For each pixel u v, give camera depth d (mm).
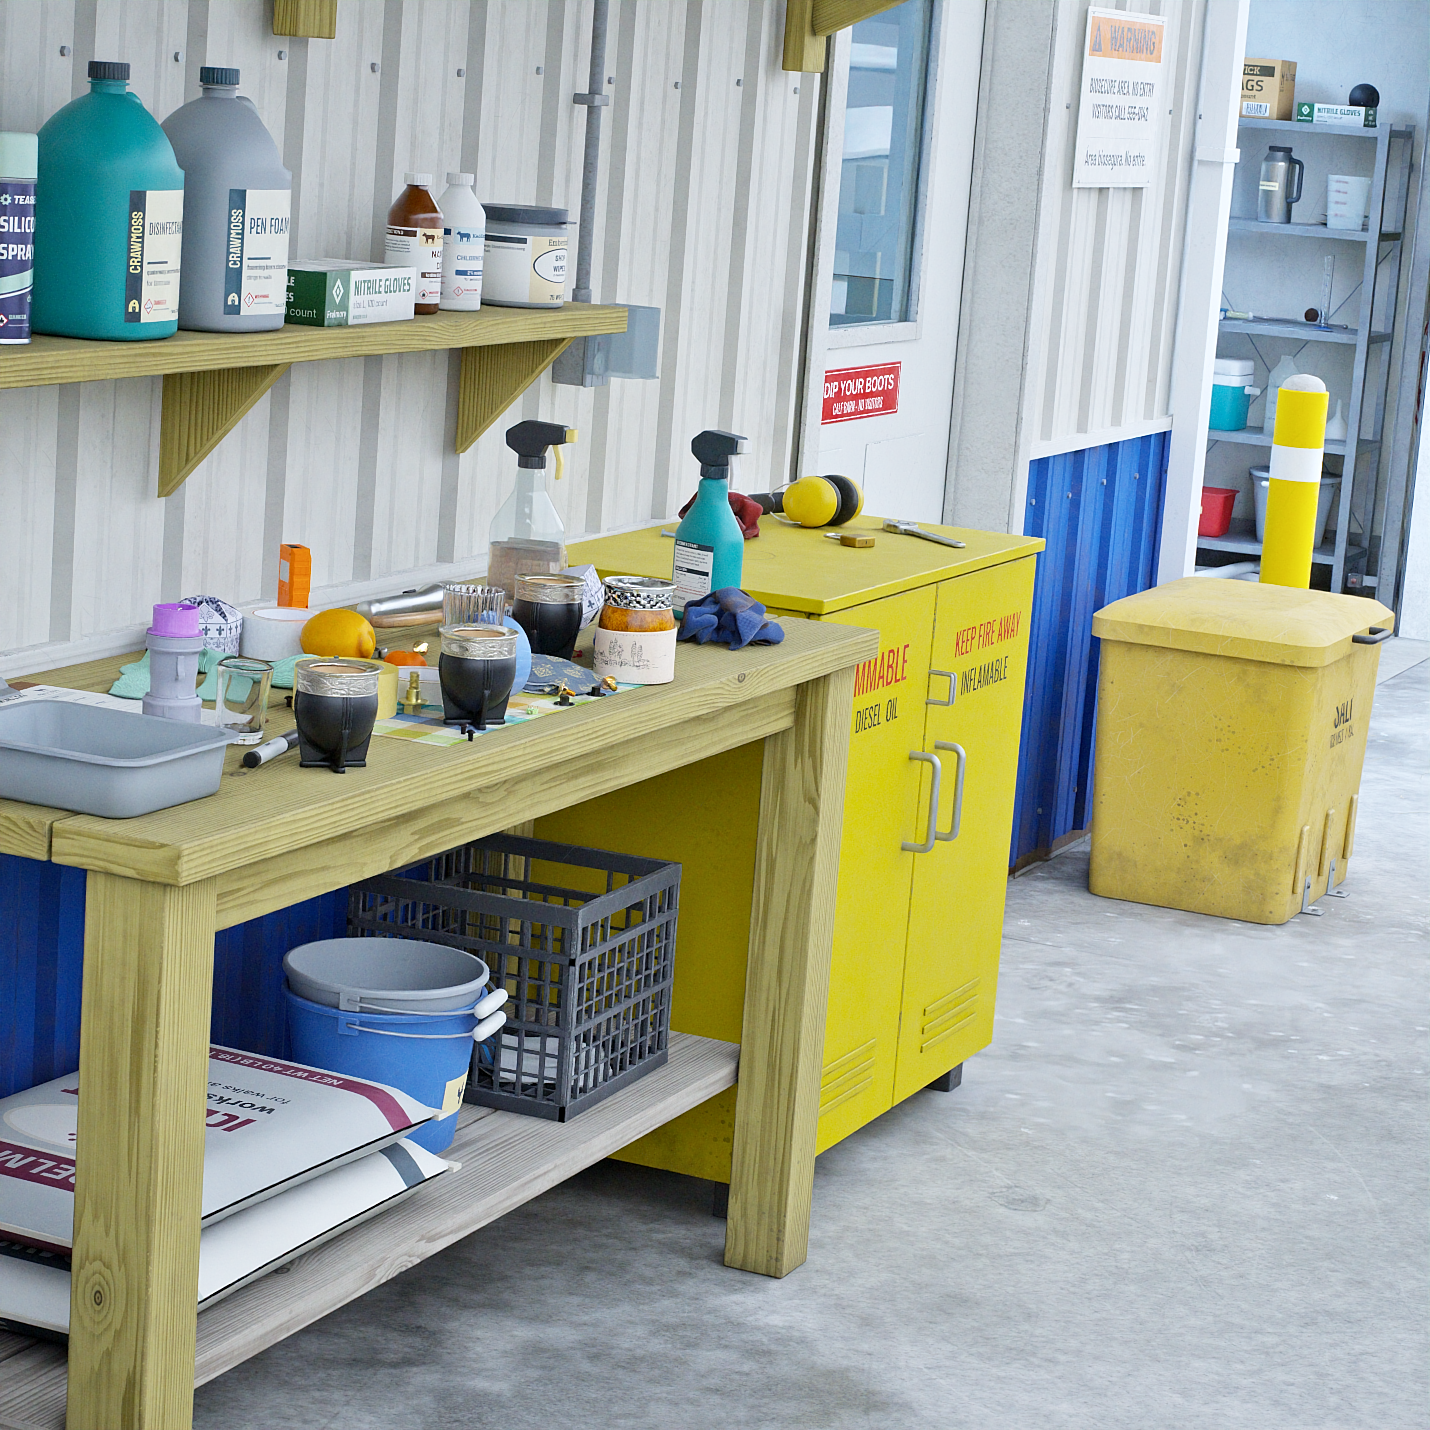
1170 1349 4623
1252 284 12014
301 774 3513
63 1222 3523
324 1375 4315
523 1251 4815
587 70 5033
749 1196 4781
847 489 5527
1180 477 7836
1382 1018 6388
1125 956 6705
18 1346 3553
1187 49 7564
